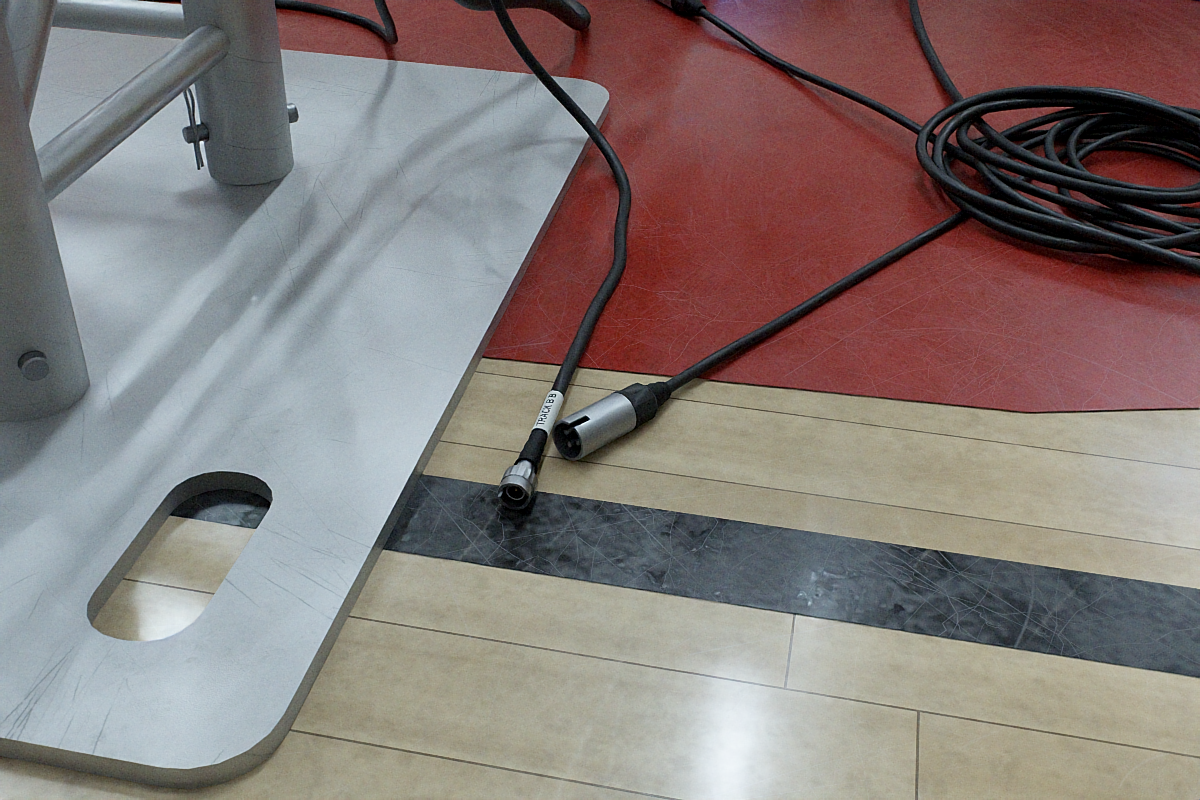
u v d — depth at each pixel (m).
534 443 0.584
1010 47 1.022
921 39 1.019
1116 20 1.077
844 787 0.451
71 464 0.568
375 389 0.617
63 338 0.587
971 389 0.644
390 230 0.743
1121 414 0.631
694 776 0.453
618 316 0.692
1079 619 0.518
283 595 0.506
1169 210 0.778
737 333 0.681
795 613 0.517
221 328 0.657
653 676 0.490
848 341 0.677
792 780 0.452
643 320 0.689
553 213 0.777
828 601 0.523
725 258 0.744
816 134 0.883
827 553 0.546
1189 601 0.528
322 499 0.552
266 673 0.473
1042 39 1.038
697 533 0.555
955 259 0.749
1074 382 0.651
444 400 0.612
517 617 0.513
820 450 0.603
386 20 0.889
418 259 0.717
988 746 0.466
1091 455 0.605
